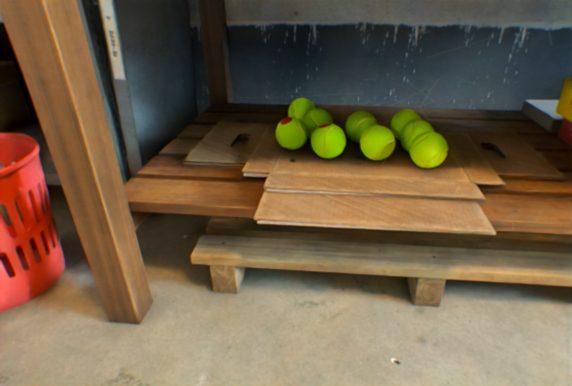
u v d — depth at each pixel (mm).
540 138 886
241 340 657
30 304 734
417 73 1173
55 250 777
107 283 643
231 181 719
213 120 1016
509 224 584
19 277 708
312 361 619
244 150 811
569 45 1093
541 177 696
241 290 765
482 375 595
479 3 1067
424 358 623
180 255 865
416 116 795
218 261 719
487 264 691
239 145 858
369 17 1113
